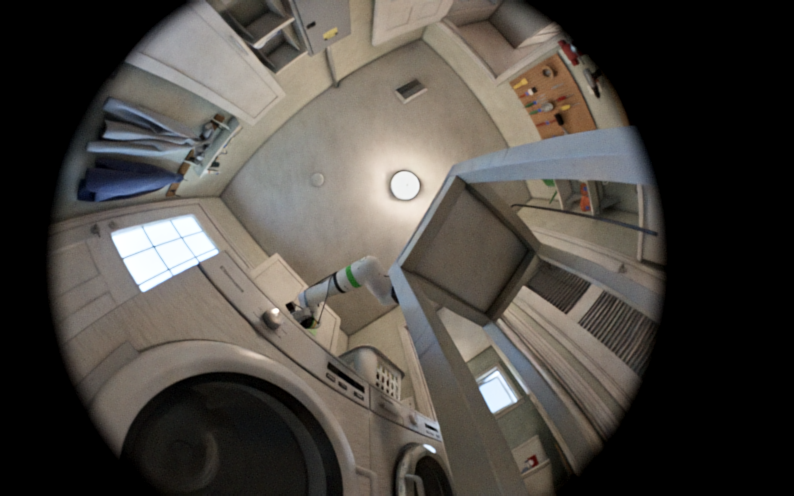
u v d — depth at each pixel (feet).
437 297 1.560
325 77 4.059
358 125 5.155
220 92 2.041
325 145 5.394
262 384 0.958
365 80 4.561
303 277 6.916
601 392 0.833
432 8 1.899
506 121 4.220
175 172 3.094
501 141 4.990
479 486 0.177
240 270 1.560
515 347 1.209
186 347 0.672
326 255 6.619
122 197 1.769
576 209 3.337
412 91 4.587
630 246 1.344
